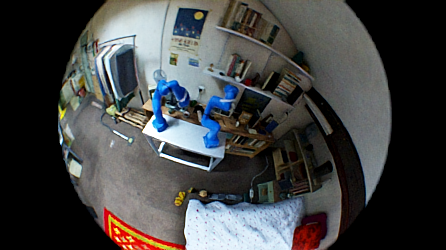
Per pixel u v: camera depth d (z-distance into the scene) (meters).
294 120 1.506
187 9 0.527
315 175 0.941
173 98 1.027
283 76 0.874
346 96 0.338
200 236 0.495
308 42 0.449
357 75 0.148
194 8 0.528
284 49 0.769
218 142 0.917
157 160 1.240
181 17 0.586
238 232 0.607
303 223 0.599
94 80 0.844
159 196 0.897
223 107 0.721
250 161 1.773
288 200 1.007
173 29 0.673
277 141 1.966
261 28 0.537
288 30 0.570
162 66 0.980
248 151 1.687
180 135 0.910
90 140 0.652
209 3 0.498
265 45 0.619
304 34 0.414
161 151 1.362
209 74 0.849
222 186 1.318
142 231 0.350
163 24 0.602
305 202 0.970
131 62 0.710
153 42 0.741
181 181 1.179
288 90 0.969
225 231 0.589
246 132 1.267
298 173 1.234
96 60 0.323
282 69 0.895
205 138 0.902
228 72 0.912
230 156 1.730
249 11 0.443
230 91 0.688
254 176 1.575
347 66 0.202
